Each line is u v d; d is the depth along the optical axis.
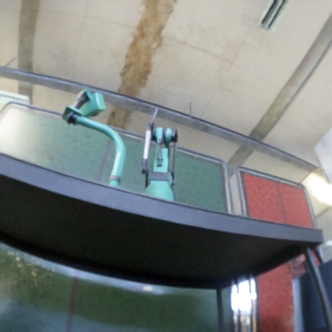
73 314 0.802
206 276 0.877
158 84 2.863
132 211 0.406
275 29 2.131
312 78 2.529
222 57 2.523
